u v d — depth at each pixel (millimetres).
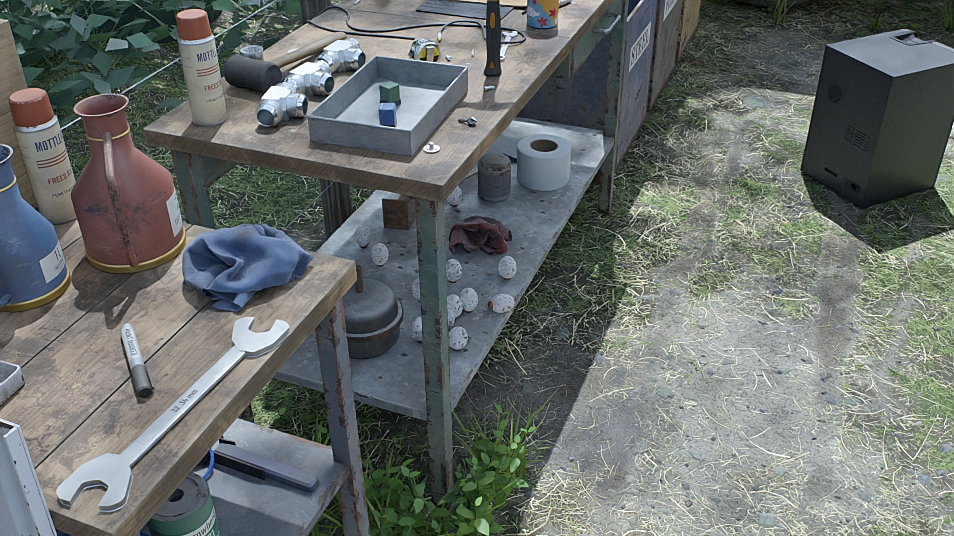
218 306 1256
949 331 2550
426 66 1846
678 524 2009
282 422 2284
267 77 1811
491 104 1790
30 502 937
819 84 3118
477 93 1833
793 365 2440
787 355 2474
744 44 4351
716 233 2980
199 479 1305
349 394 1473
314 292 1285
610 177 3001
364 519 1643
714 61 4178
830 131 3128
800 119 3674
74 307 1262
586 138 2916
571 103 3099
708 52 4268
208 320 1234
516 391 2370
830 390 2357
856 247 2905
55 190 1412
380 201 2605
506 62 1965
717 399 2336
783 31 4494
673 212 3090
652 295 2706
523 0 2274
